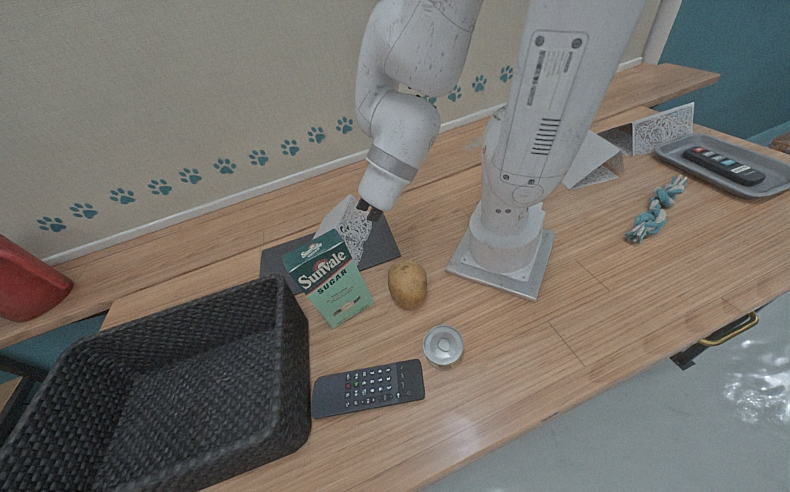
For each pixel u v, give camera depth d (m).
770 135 1.753
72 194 0.735
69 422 0.406
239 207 0.875
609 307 0.467
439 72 0.316
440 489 0.930
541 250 0.555
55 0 0.540
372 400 0.408
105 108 0.657
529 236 0.487
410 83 0.338
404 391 0.410
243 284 0.473
